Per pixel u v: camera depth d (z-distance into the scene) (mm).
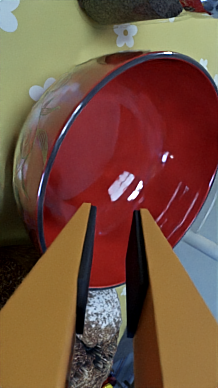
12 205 159
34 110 97
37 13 116
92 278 137
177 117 160
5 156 142
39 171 82
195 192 171
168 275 56
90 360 152
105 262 157
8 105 130
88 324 145
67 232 67
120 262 161
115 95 144
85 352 145
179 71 119
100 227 177
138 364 55
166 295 51
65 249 61
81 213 76
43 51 128
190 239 531
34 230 92
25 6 111
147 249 64
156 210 185
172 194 182
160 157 183
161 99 154
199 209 168
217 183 498
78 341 143
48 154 80
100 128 149
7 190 152
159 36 171
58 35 128
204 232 1050
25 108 137
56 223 153
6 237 166
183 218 173
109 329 162
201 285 1067
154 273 56
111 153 163
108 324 164
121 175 178
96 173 162
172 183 182
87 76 84
